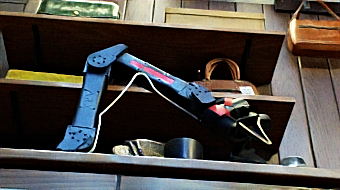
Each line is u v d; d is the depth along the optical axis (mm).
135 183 1114
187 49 1863
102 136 1744
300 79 1998
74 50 1886
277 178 1146
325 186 1159
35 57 1841
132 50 1876
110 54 1492
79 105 1376
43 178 1110
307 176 1139
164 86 1464
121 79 1943
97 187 1102
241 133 1352
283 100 1600
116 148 1414
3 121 1706
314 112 1889
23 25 1814
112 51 1501
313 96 1941
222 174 1143
